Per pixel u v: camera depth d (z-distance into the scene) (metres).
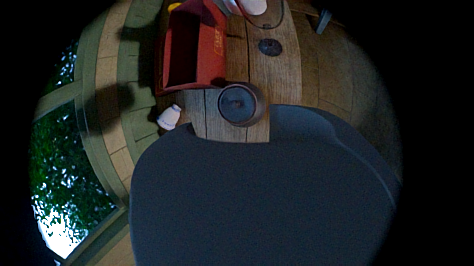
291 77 0.150
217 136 0.319
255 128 0.255
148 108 0.353
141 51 0.196
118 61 0.145
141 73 0.256
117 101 0.226
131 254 0.329
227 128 0.292
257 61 0.166
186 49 0.176
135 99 0.287
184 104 0.317
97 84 0.129
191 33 0.149
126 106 0.262
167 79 0.185
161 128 0.427
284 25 0.067
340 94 0.386
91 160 0.224
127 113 0.276
